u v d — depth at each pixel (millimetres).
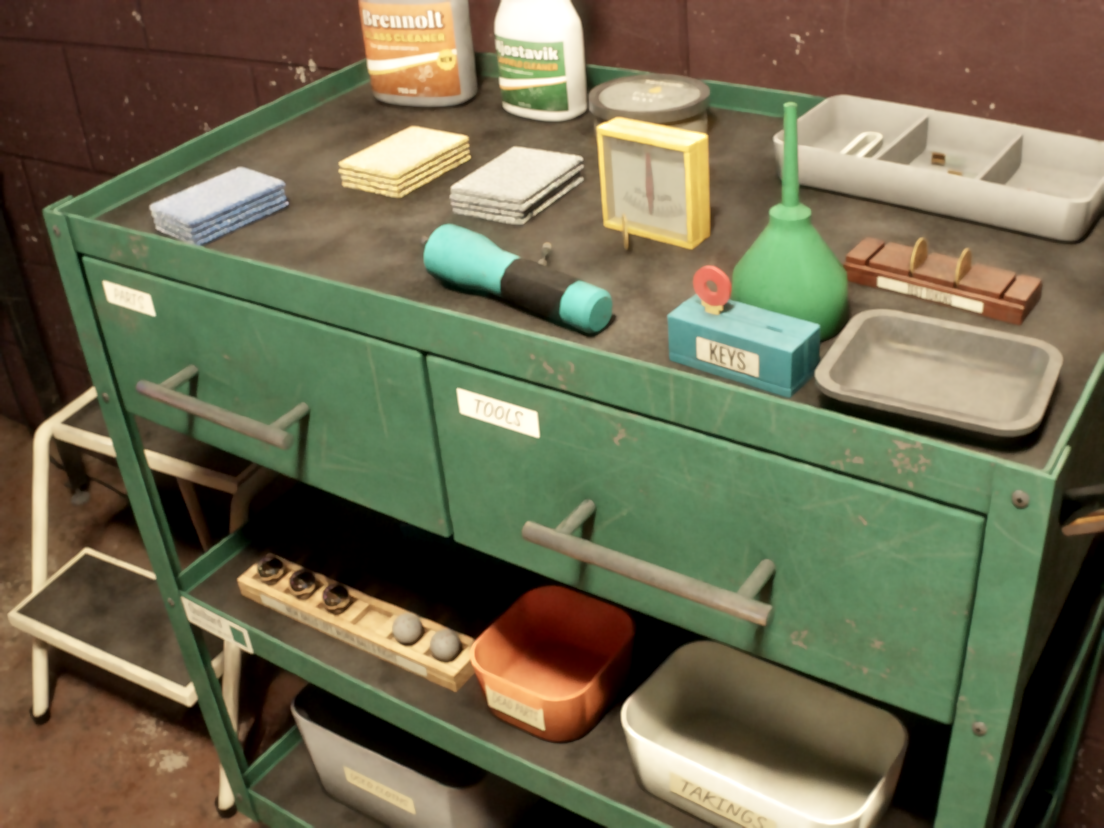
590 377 711
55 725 1712
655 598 772
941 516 615
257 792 1347
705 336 699
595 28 1197
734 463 679
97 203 1003
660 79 1048
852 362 690
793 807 917
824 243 724
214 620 1150
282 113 1149
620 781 961
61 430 1623
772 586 708
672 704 994
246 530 1253
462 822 1196
